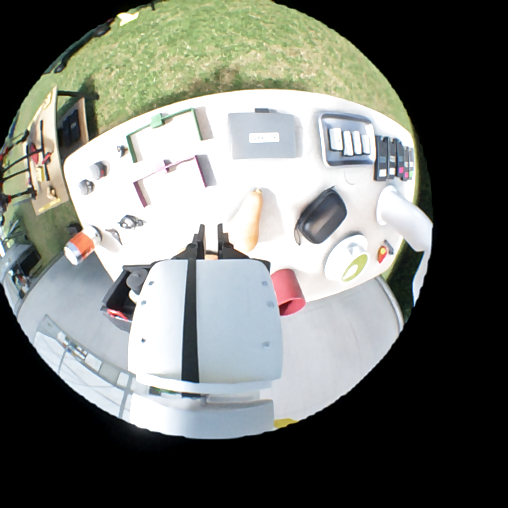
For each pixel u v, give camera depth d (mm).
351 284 381
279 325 69
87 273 979
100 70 641
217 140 249
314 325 438
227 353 54
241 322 71
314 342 370
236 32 511
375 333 224
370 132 173
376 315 297
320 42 384
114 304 308
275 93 199
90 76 653
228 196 292
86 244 308
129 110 835
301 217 281
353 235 298
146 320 72
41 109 353
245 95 208
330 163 228
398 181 204
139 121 240
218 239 164
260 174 268
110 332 519
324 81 595
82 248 293
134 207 322
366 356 160
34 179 588
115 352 420
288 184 269
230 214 308
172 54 634
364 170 226
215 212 309
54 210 1321
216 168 271
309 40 415
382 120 153
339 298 496
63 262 1158
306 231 268
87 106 795
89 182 297
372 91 449
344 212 234
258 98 208
